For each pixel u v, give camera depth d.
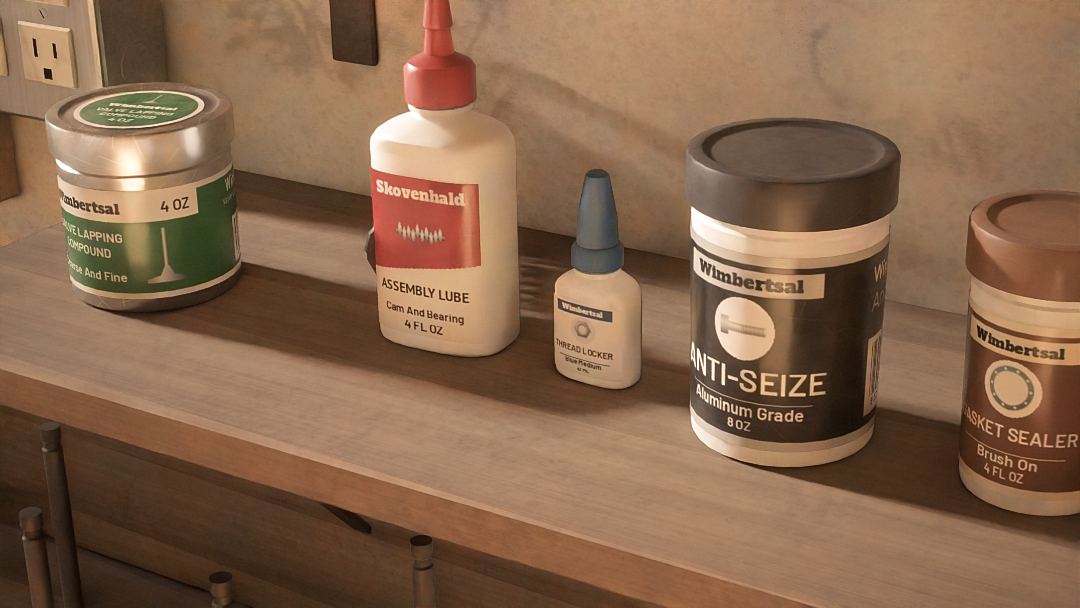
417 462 0.601
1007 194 0.565
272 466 0.619
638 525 0.560
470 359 0.675
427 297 0.670
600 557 0.556
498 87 0.786
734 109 0.729
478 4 0.777
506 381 0.657
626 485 0.584
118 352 0.686
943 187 0.694
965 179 0.688
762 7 0.707
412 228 0.662
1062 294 0.527
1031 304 0.534
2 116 0.951
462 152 0.643
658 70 0.741
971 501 0.571
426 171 0.651
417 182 0.654
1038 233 0.537
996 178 0.681
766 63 0.715
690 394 0.614
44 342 0.696
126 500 0.987
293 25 0.834
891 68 0.688
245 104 0.867
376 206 0.669
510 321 0.680
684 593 0.543
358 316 0.714
